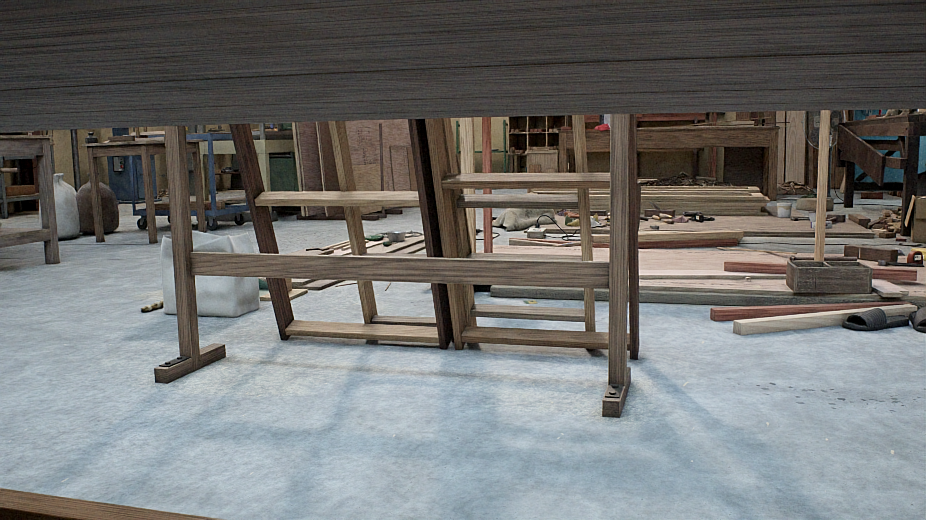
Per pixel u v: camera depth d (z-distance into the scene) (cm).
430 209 258.4
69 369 260.1
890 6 16.4
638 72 32.6
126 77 30.4
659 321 316.0
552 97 50.8
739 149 999.8
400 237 553.4
